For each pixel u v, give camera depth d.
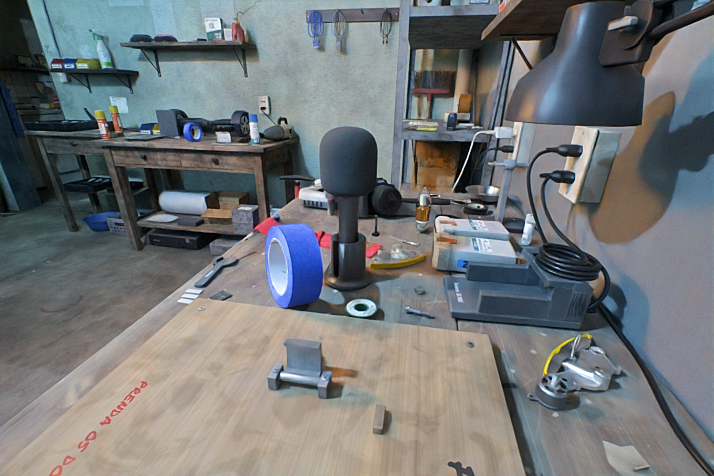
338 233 0.550
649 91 0.444
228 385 0.330
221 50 2.328
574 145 0.538
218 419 0.295
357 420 0.296
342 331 0.408
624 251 0.467
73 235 2.726
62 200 2.679
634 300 0.438
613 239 0.495
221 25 2.205
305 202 0.894
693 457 0.285
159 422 0.292
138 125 2.673
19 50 4.059
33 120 3.820
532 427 0.312
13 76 4.022
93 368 0.372
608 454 0.286
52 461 0.260
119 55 2.477
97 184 2.684
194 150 2.066
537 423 0.316
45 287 1.995
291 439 0.279
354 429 0.288
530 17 0.633
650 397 0.346
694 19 0.239
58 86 2.669
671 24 0.255
